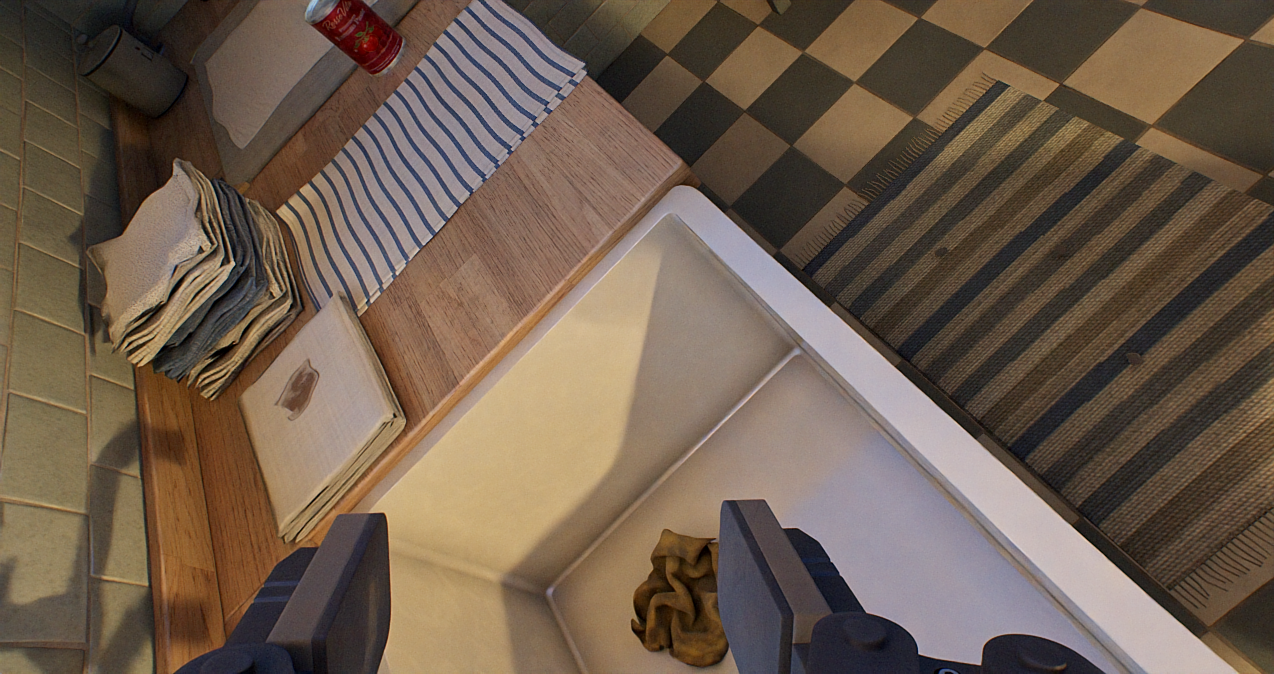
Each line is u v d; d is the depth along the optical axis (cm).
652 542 97.4
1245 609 113.4
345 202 106.8
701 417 97.7
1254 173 137.2
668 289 82.9
